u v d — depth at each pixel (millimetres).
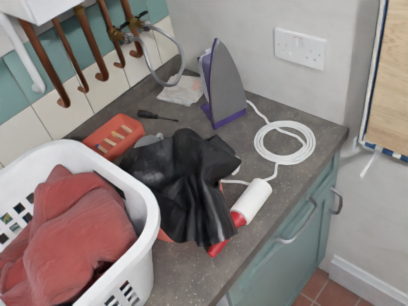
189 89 1243
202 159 781
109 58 1113
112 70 1139
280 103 1132
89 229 597
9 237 803
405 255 1195
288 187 905
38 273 586
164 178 892
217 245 784
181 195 813
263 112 1116
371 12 763
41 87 919
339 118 1018
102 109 1169
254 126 1080
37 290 586
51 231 601
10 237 804
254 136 1051
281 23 944
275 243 965
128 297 670
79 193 721
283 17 927
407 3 638
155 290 775
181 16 1193
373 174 1065
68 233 594
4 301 590
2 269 688
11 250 761
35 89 950
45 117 1027
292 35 933
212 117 1054
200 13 1124
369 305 1509
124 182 684
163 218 743
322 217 1243
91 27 1026
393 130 837
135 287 672
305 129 1026
